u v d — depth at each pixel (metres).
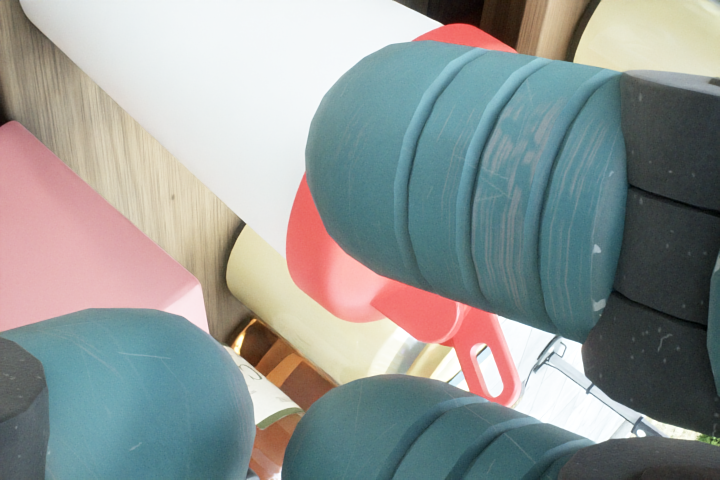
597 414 7.828
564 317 0.084
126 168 0.489
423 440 0.100
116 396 0.101
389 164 0.091
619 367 0.079
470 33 0.294
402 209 0.092
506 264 0.085
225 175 0.310
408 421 0.103
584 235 0.079
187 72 0.309
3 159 0.391
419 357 0.543
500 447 0.098
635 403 0.078
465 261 0.089
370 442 0.103
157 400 0.105
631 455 0.095
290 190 0.289
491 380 4.606
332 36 0.292
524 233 0.083
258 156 0.295
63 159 0.450
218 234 0.589
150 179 0.509
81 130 0.448
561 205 0.080
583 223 0.079
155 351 0.109
